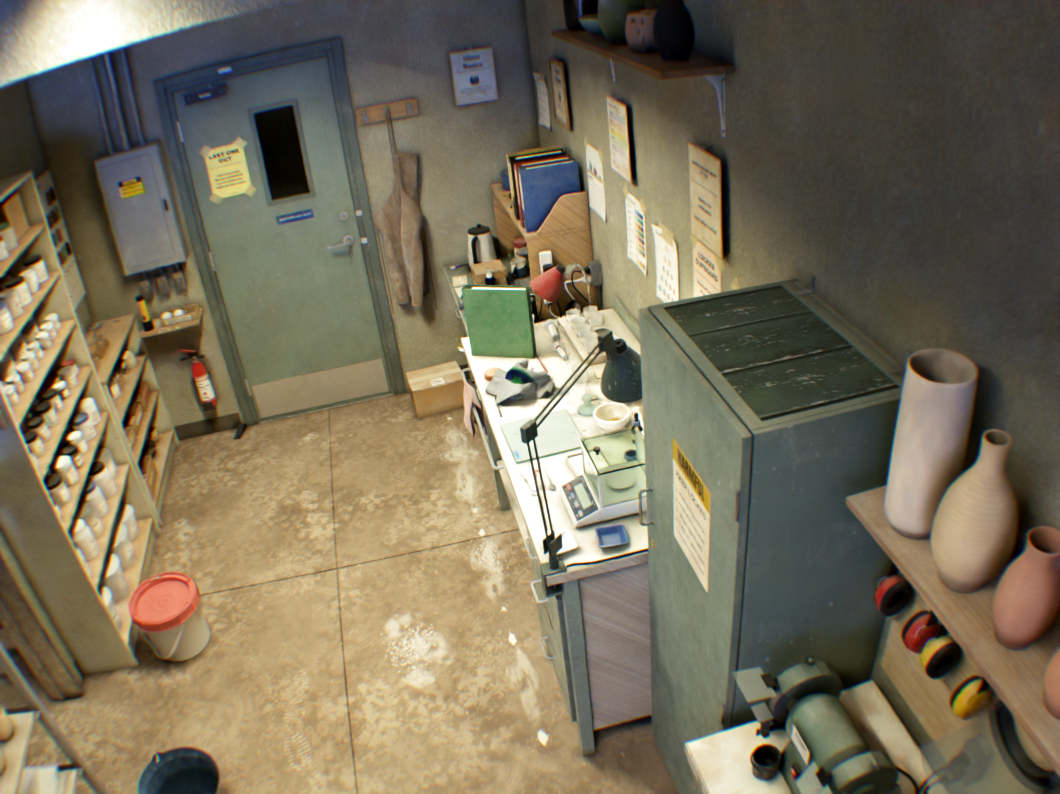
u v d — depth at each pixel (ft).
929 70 4.077
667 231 9.053
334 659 10.613
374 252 14.810
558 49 11.802
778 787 5.362
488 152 14.428
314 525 13.096
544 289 11.795
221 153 13.304
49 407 9.894
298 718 9.776
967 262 4.213
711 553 5.618
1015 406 4.040
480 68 13.571
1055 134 3.269
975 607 3.982
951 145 4.086
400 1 12.760
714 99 7.022
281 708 9.927
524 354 10.851
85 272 13.639
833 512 5.146
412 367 16.171
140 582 11.665
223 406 15.619
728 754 5.674
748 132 6.543
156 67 12.265
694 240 8.316
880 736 5.574
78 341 11.248
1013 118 3.528
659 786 8.533
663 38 6.537
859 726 5.688
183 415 15.501
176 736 9.549
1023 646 3.661
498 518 12.829
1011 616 3.550
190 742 9.466
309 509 13.467
